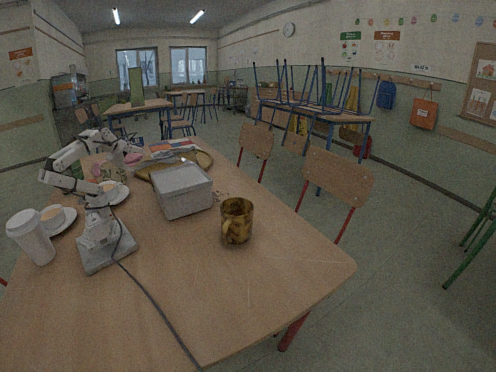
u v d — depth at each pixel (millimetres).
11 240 1101
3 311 223
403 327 726
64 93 2649
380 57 2237
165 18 4703
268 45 4316
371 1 1976
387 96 2200
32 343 197
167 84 6572
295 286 360
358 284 1002
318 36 3044
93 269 350
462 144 1610
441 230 1346
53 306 268
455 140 1679
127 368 211
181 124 2445
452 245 1171
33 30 1759
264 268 402
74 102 2953
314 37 3128
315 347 721
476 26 1061
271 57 4363
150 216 542
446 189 1892
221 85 7174
